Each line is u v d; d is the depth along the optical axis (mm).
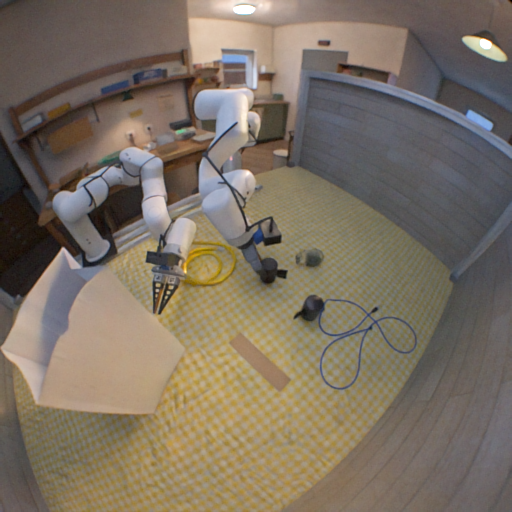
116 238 823
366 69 1668
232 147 452
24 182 1055
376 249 785
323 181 1109
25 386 415
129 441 390
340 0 726
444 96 2281
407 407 358
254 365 528
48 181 1087
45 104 674
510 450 63
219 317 610
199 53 1982
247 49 2252
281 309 626
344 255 758
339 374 508
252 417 450
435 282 688
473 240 569
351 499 215
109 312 269
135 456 368
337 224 868
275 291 663
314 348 554
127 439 392
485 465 80
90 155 1243
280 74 2778
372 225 879
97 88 870
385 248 791
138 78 911
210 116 423
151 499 303
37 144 840
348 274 705
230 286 673
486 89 1115
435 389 315
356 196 1013
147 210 531
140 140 1456
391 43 1142
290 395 481
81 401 207
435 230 720
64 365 183
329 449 394
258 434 425
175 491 326
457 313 473
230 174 421
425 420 262
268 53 2468
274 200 964
